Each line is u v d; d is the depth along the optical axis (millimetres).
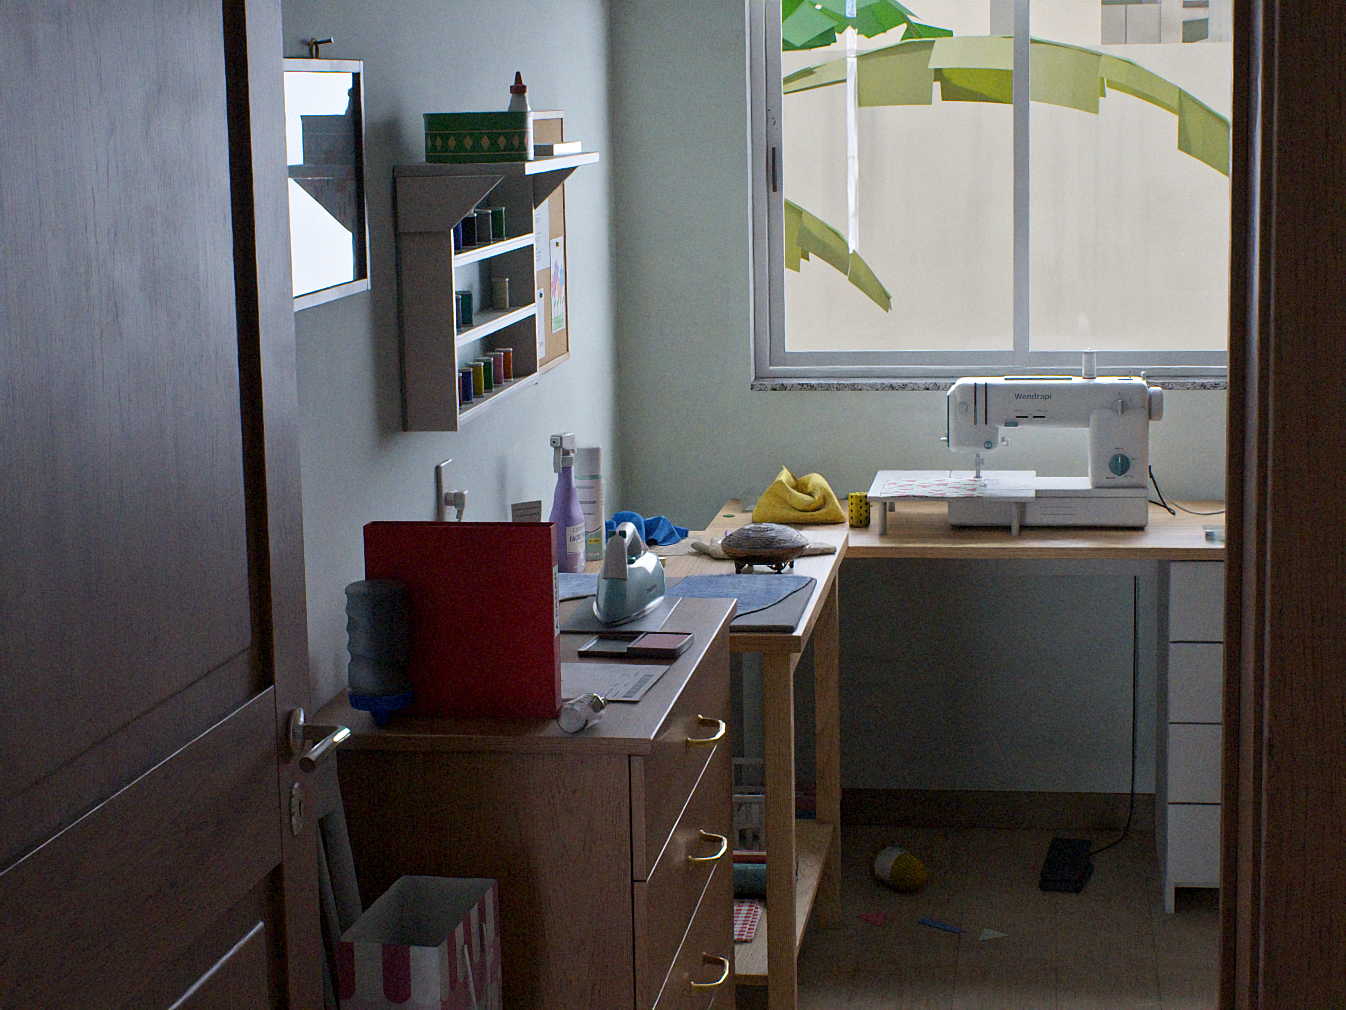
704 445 5908
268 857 2558
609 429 5787
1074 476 5802
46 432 2040
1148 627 5833
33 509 2017
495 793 3281
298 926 2650
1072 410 5371
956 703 5921
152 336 2257
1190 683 5208
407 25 3960
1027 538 5292
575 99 5361
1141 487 5366
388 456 3856
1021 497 5290
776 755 4264
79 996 2103
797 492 5511
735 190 5807
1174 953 5062
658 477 5935
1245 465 1515
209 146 2390
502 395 4243
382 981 2932
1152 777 5885
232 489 2459
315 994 2707
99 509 2145
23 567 2000
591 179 5550
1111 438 5353
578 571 4769
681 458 5920
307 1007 2681
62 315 2068
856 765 5977
